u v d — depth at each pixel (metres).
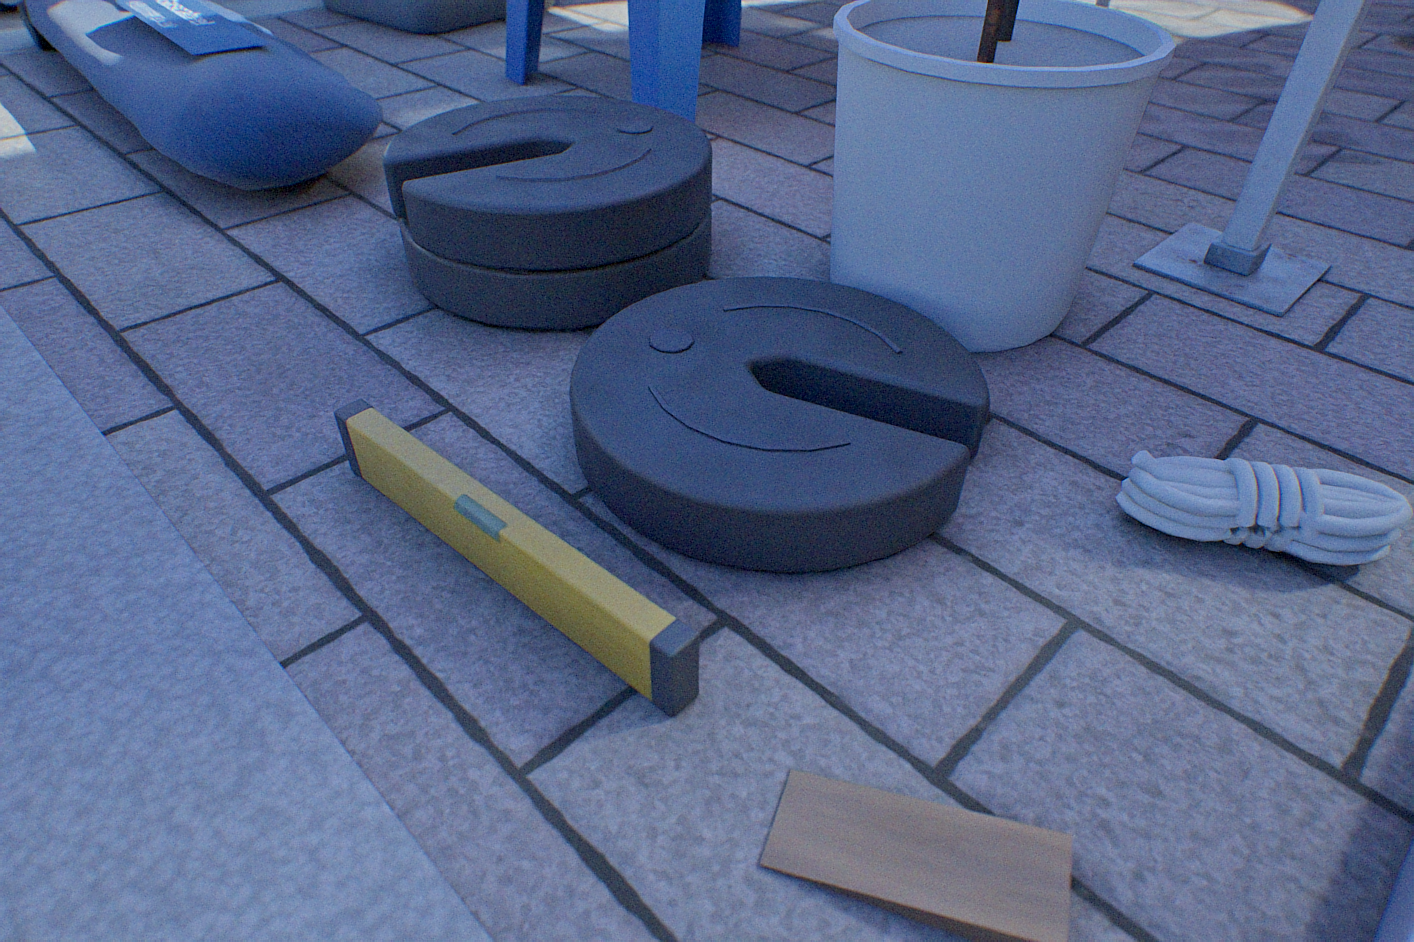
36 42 1.074
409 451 0.423
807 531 0.396
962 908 0.288
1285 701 0.367
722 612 0.400
